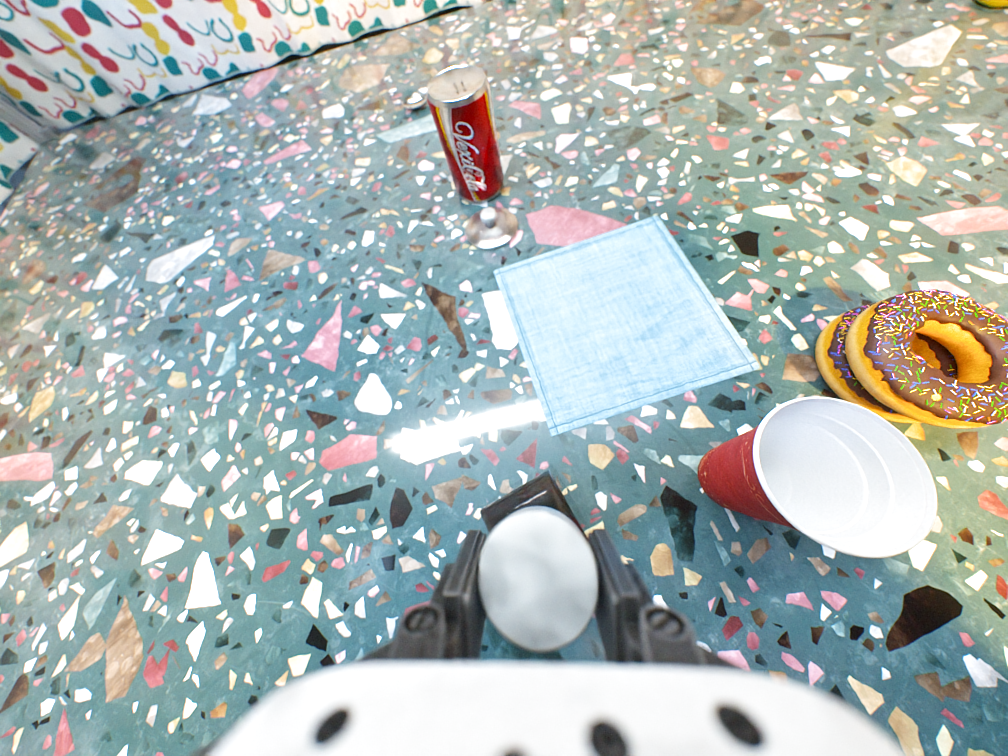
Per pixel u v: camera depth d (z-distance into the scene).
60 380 0.396
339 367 0.348
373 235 0.415
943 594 0.217
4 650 0.287
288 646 0.258
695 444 0.272
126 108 0.686
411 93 0.521
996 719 0.194
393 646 0.074
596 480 0.273
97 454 0.349
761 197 0.355
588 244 0.362
